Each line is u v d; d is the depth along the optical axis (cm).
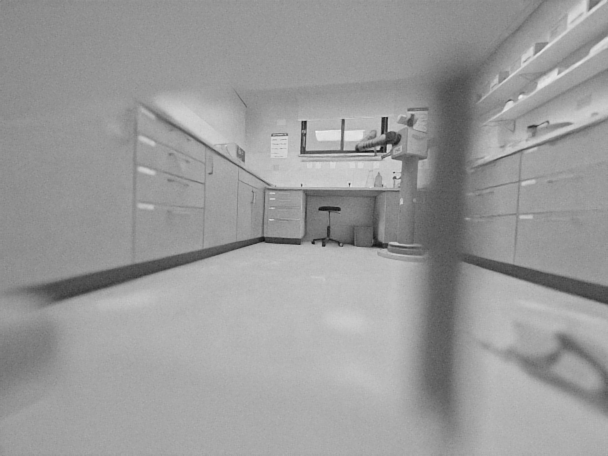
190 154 121.3
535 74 167.6
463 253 12.7
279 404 11.8
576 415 33.9
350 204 296.6
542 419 33.0
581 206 92.2
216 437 9.9
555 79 139.0
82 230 69.7
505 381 40.9
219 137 254.2
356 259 171.9
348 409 11.6
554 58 151.9
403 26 10.6
